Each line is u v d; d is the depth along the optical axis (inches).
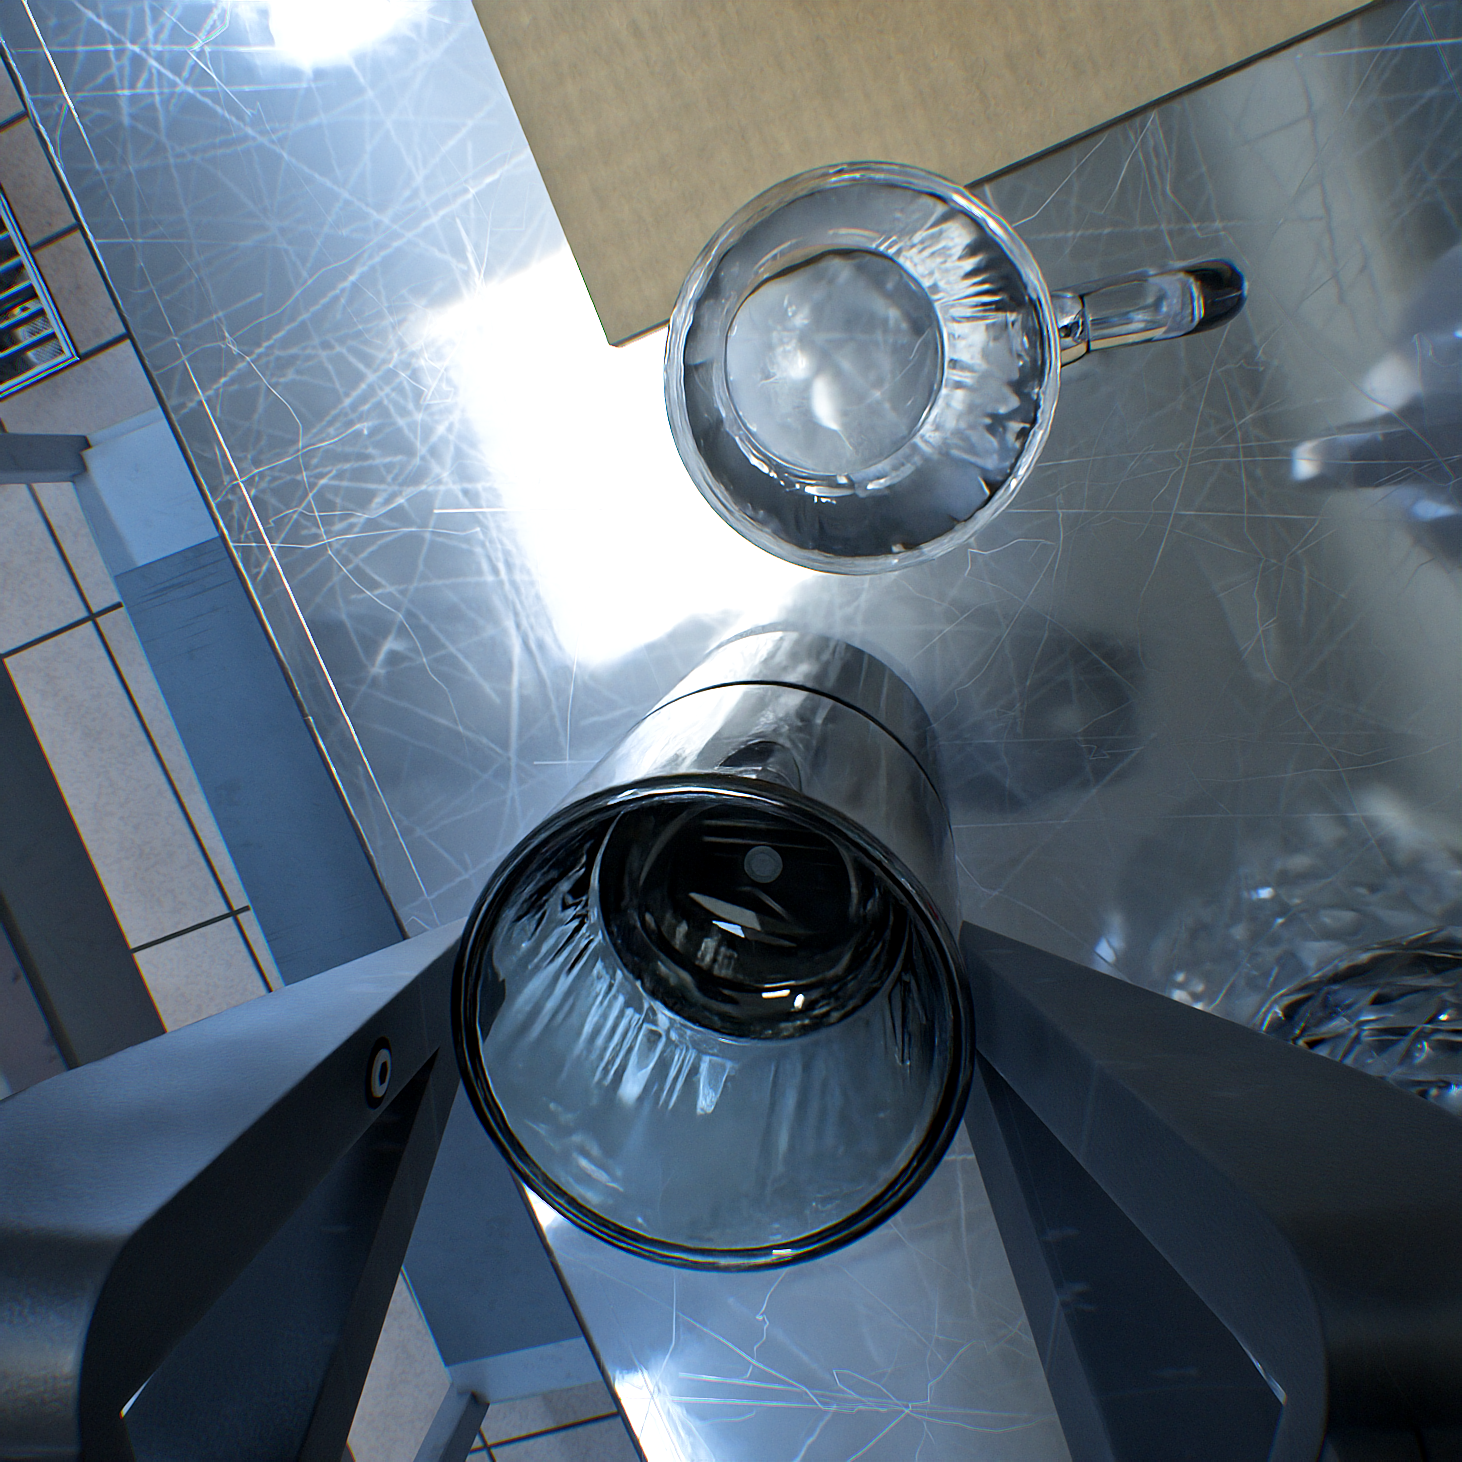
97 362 44.64
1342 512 7.60
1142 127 7.32
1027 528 7.87
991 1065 4.93
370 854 8.96
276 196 8.09
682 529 8.17
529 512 8.28
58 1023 8.85
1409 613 7.66
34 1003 8.62
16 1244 2.71
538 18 7.50
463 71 7.78
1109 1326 4.10
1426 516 7.54
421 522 8.40
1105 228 7.46
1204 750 8.00
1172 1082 3.58
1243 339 7.48
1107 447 7.71
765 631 8.23
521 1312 38.68
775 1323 9.27
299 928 37.04
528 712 8.57
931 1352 9.14
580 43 7.50
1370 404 7.45
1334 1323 2.62
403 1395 51.88
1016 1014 4.45
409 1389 51.77
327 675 8.71
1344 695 7.81
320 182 8.03
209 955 48.91
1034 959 4.81
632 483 8.15
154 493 39.11
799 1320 9.24
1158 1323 4.11
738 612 8.23
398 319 8.14
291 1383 3.93
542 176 7.69
